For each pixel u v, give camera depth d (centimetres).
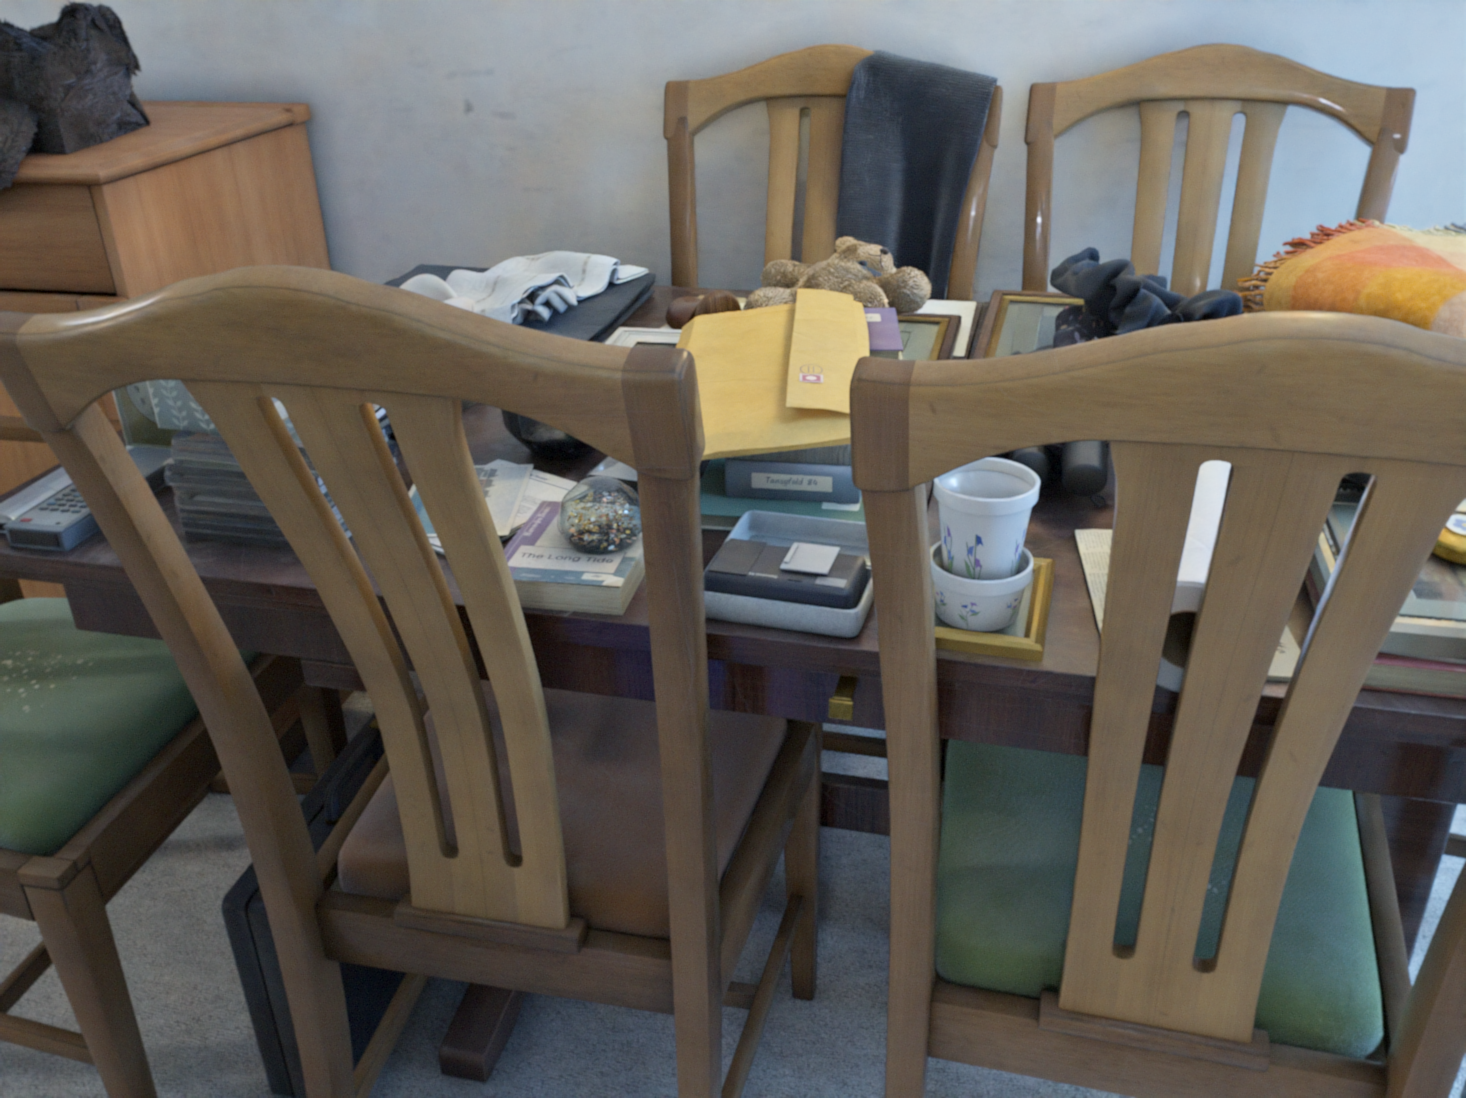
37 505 110.9
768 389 111.6
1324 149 167.8
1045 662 89.1
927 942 97.5
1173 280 165.1
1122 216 176.5
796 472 108.6
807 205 173.6
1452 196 167.5
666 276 193.4
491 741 102.0
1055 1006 100.2
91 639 149.4
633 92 181.7
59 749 129.9
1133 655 79.2
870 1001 159.3
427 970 115.2
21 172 148.9
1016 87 171.6
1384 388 59.5
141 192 156.5
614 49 179.5
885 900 175.1
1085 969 98.1
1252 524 68.2
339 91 190.1
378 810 121.1
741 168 183.7
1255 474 65.7
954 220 168.6
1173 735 84.1
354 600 92.2
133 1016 131.6
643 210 189.4
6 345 79.0
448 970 114.5
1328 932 104.5
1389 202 156.8
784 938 144.6
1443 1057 90.0
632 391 71.1
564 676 107.0
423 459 78.3
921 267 174.5
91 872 123.2
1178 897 92.8
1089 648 90.6
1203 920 105.7
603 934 110.7
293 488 83.3
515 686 95.8
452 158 191.4
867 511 74.8
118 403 122.1
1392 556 67.7
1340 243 140.1
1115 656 79.7
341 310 70.0
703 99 174.1
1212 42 164.6
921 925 96.6
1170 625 87.1
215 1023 158.4
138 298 75.4
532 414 73.0
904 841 92.8
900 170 171.0
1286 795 85.2
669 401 71.3
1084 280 116.9
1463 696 84.1
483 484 116.1
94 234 152.8
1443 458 61.4
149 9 190.1
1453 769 91.2
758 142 181.5
